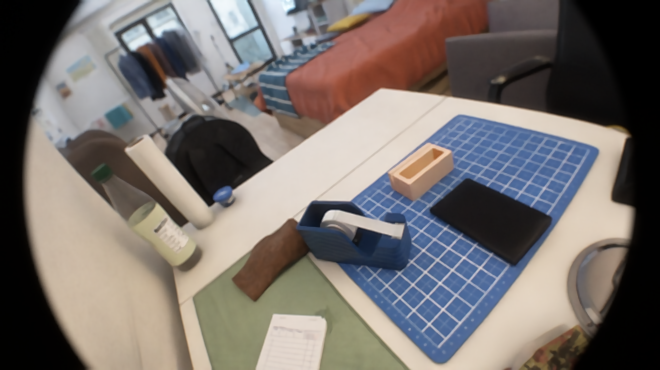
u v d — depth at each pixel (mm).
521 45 923
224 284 481
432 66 1928
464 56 1106
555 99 757
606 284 246
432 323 308
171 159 869
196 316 447
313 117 2005
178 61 3742
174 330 467
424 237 404
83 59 4213
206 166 903
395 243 349
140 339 361
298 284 425
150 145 528
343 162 645
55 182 400
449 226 402
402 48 1761
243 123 3602
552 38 832
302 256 467
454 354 277
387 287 365
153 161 534
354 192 547
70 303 274
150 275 530
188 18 4990
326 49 2367
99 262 394
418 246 396
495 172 446
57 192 391
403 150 594
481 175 453
